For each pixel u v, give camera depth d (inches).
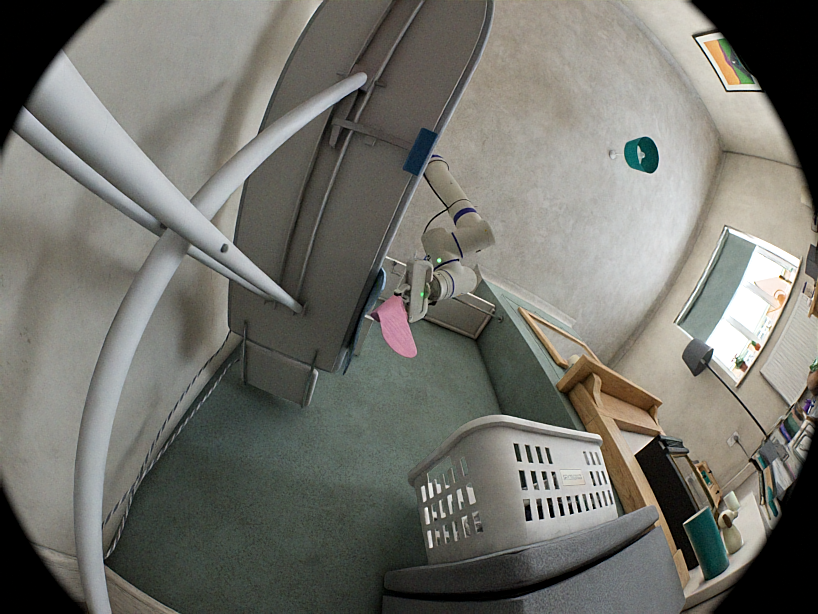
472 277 32.78
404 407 39.52
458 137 61.98
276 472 22.45
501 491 13.98
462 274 31.84
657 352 78.67
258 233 18.98
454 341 65.81
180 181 11.67
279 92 12.78
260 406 28.35
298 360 26.48
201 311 21.43
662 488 17.38
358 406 35.89
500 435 17.54
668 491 16.13
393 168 16.36
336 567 16.15
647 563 6.27
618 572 6.21
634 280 80.79
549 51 40.47
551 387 37.89
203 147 12.04
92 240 6.24
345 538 19.29
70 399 5.68
